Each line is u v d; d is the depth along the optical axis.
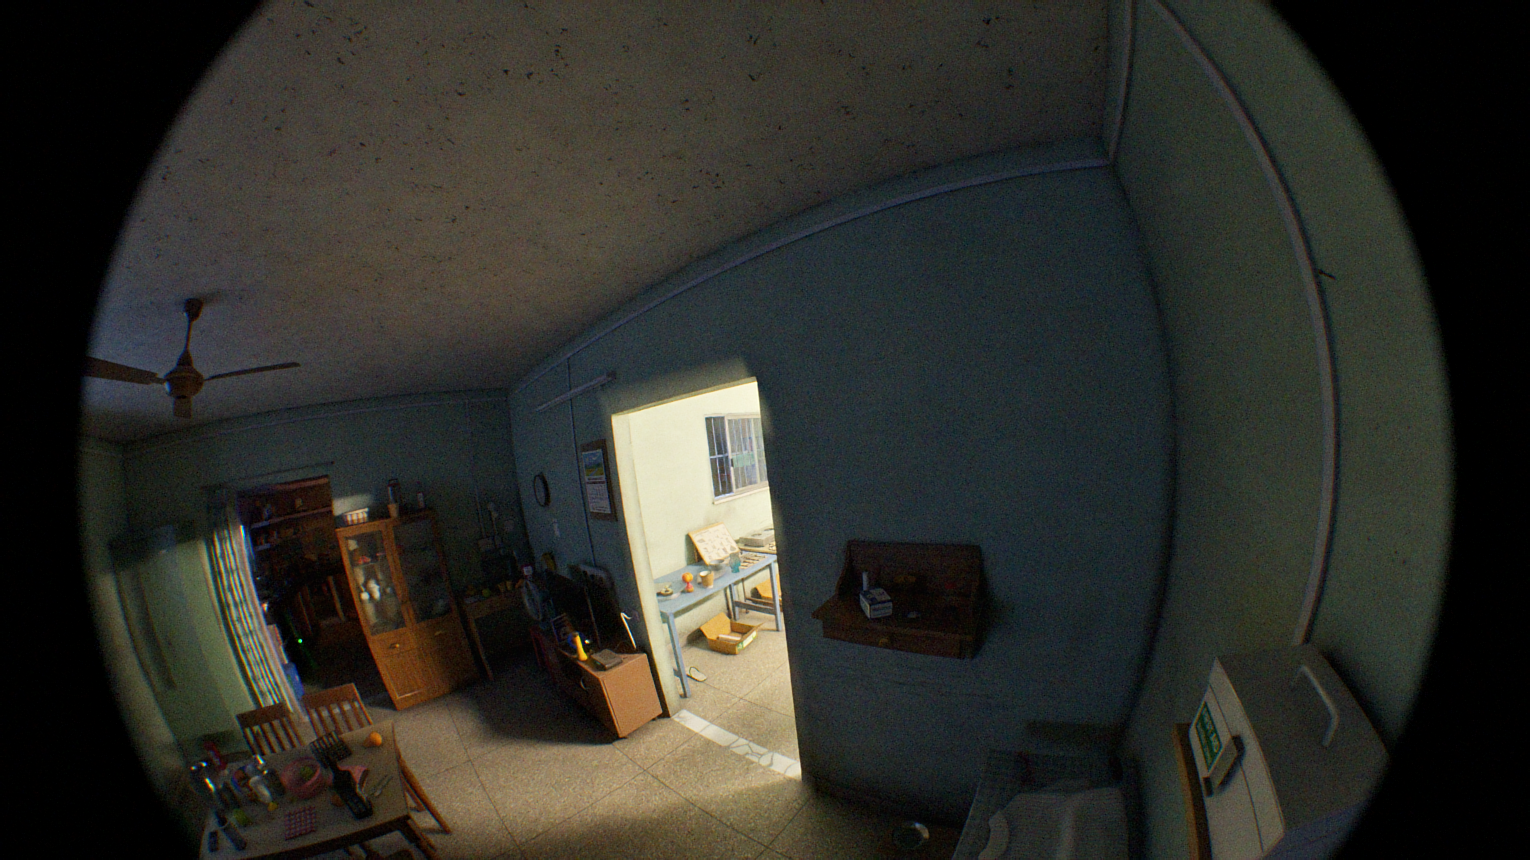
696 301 1.615
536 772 1.660
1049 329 0.853
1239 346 0.312
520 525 3.409
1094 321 0.767
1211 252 0.317
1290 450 0.204
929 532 1.161
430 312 1.337
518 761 1.724
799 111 0.716
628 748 1.982
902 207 1.030
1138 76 0.240
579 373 2.319
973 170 0.863
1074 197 0.705
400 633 2.070
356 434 2.098
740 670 2.885
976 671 1.097
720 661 3.048
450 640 2.423
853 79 0.594
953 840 1.036
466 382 2.724
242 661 0.859
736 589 3.978
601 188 0.927
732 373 1.547
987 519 1.044
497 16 0.241
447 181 0.635
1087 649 0.863
